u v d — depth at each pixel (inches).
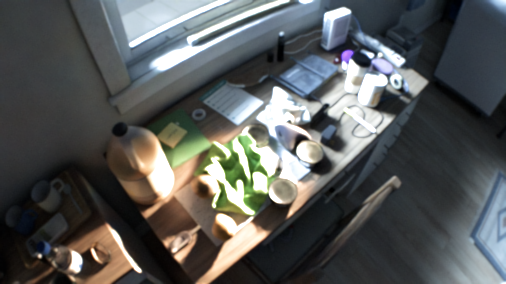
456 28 62.58
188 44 39.64
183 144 39.92
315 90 43.39
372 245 61.56
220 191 36.30
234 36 40.82
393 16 74.49
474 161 70.16
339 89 44.32
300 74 44.27
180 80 42.52
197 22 40.54
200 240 34.01
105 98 35.54
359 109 42.24
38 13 21.62
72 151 37.28
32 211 31.44
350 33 51.05
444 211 63.79
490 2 55.41
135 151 30.23
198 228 34.36
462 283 54.38
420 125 76.91
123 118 40.10
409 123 77.34
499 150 71.58
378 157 58.01
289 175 37.30
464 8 55.84
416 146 73.45
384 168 70.70
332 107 42.54
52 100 29.94
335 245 31.33
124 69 33.75
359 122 41.05
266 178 37.02
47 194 34.94
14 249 31.81
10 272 30.24
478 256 56.89
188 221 35.19
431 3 89.41
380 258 59.96
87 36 27.08
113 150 29.12
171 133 40.38
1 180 30.77
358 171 54.62
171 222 35.21
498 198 63.59
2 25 19.48
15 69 23.81
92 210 34.20
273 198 34.61
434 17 102.86
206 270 32.30
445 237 60.52
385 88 42.09
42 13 21.95
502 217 60.65
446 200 65.15
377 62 40.04
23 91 26.24
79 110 33.83
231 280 60.12
